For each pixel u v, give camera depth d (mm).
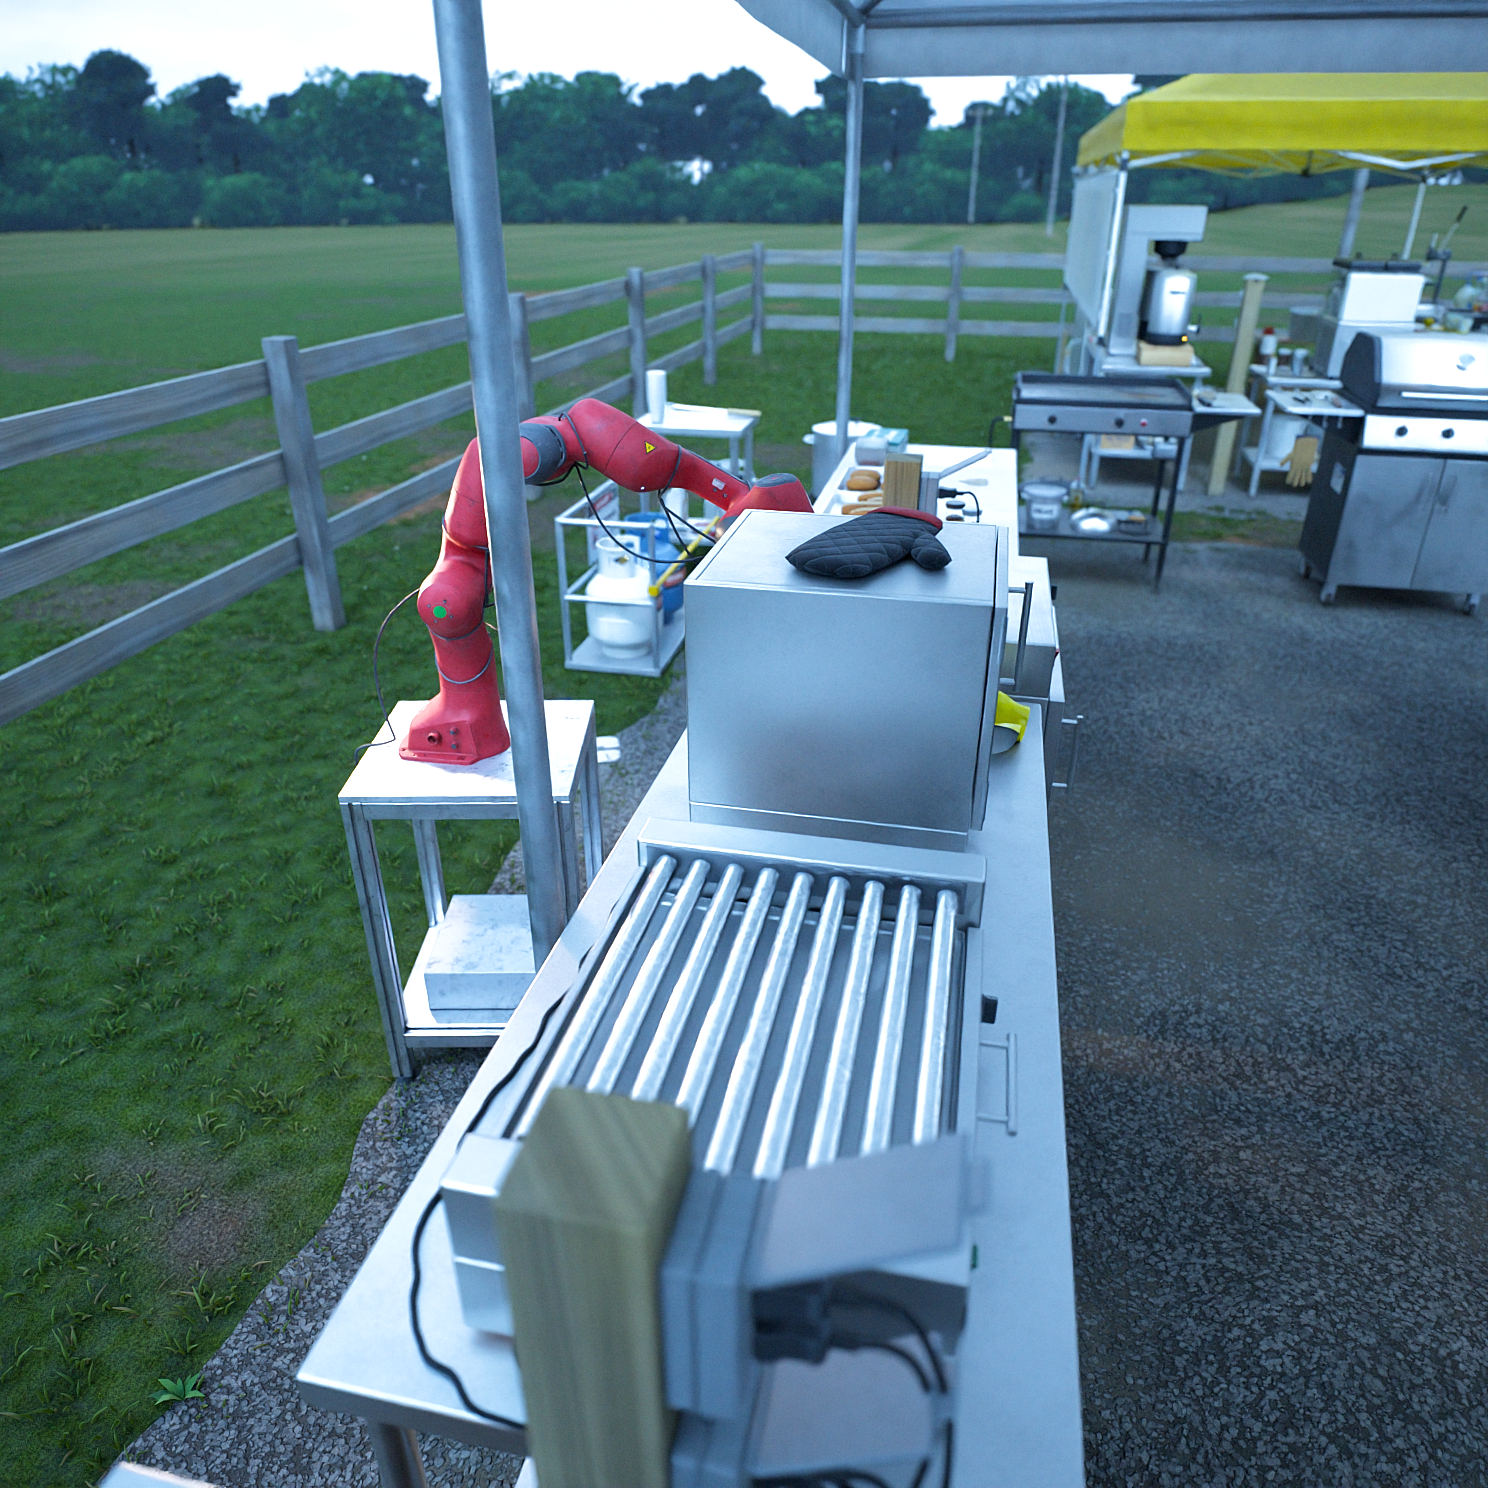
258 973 2684
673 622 4803
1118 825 3314
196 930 2840
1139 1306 1877
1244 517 6479
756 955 1223
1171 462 7803
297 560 4632
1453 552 4796
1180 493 6983
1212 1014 2550
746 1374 621
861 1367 655
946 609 1325
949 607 1323
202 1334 1829
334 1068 2377
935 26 3497
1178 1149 2188
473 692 2104
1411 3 3207
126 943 2789
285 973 2684
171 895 2978
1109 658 4505
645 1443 628
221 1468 1631
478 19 1039
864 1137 900
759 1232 583
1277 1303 1881
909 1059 1076
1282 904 2945
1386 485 4735
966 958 1186
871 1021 1126
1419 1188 2098
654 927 1269
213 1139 2211
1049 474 7453
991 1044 1080
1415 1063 2403
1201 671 4384
